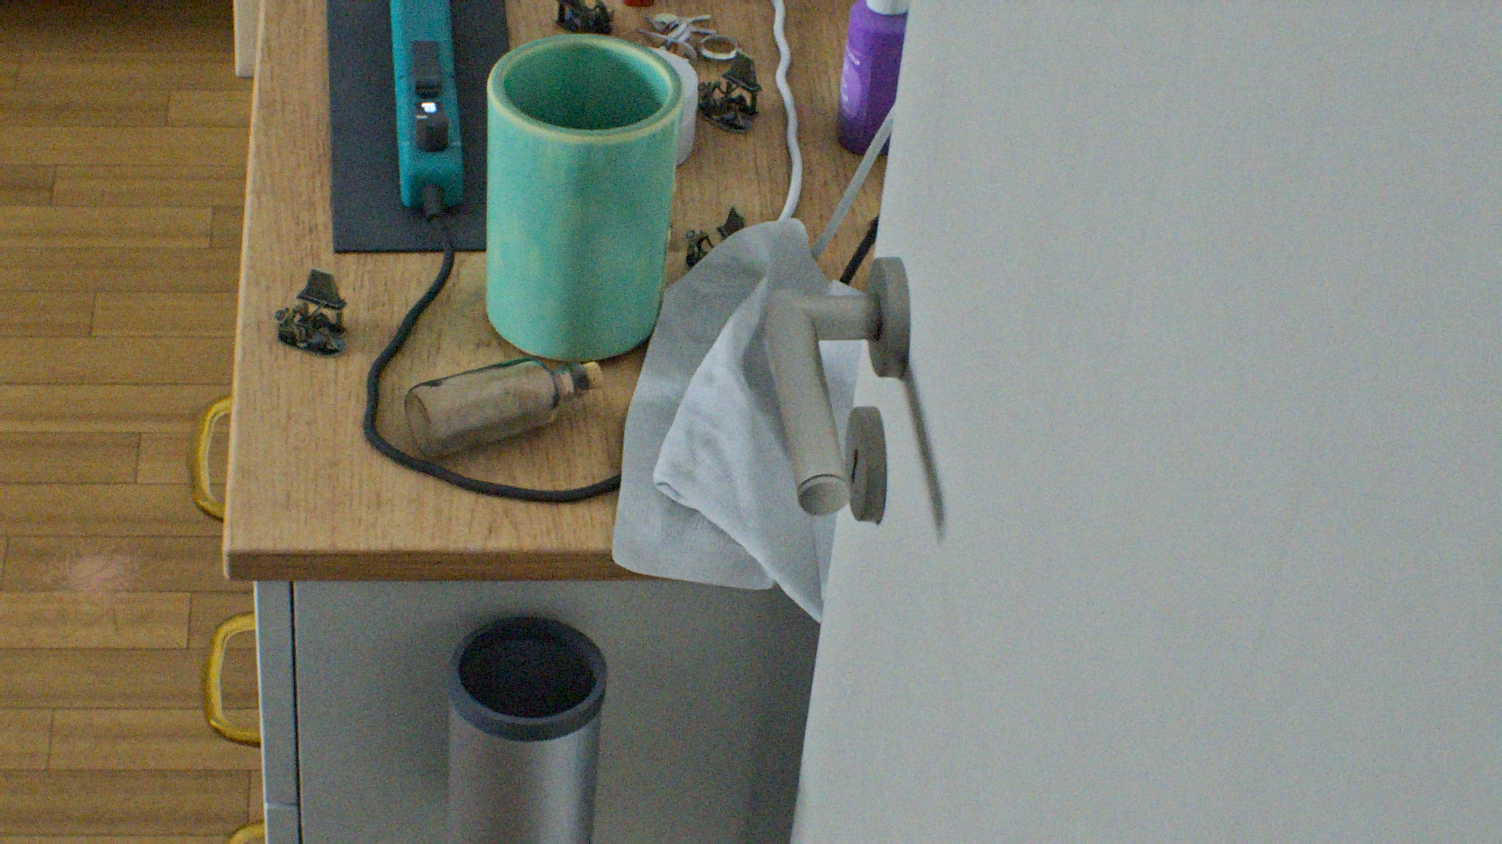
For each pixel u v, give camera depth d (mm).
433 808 1638
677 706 1598
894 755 1267
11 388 2688
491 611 1538
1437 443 649
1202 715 827
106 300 2797
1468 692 633
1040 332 1001
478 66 1818
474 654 1526
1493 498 618
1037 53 996
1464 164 629
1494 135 613
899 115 1228
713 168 1759
